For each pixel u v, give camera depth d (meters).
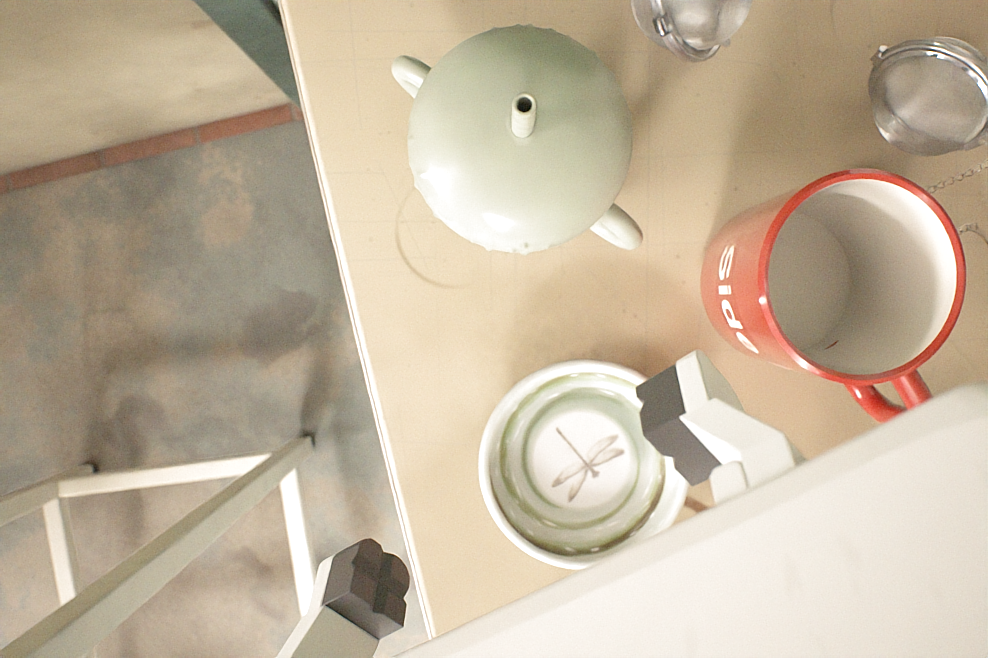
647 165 0.382
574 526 0.378
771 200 0.328
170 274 1.250
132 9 0.788
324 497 1.270
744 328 0.328
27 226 1.243
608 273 0.384
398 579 0.196
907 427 0.103
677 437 0.150
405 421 0.385
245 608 1.275
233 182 1.247
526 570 0.389
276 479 1.029
